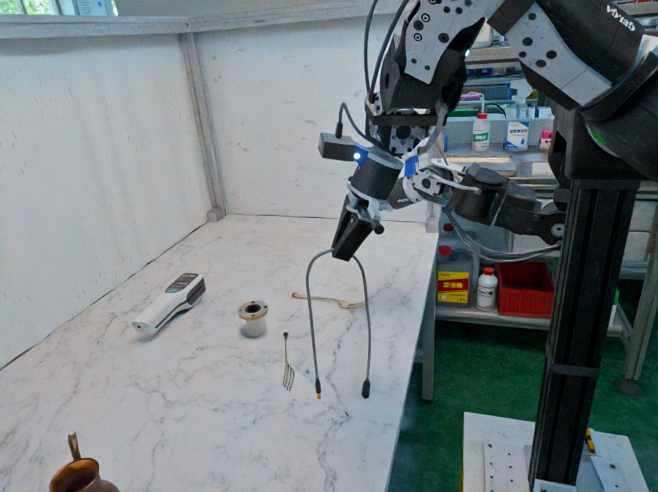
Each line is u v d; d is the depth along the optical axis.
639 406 1.602
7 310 0.930
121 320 1.054
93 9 6.277
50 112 0.997
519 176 1.482
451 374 1.818
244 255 1.325
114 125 1.177
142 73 1.258
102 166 1.144
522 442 0.938
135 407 0.793
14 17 0.863
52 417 0.787
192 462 0.678
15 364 0.933
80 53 1.061
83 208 1.094
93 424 0.764
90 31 1.030
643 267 2.069
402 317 0.978
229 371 0.860
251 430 0.725
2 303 0.920
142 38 1.250
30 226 0.967
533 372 1.794
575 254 0.603
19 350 0.962
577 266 0.609
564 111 0.566
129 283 1.220
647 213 1.414
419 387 1.766
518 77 4.026
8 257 0.920
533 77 0.407
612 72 0.370
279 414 0.752
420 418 1.626
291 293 1.106
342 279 1.150
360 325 0.963
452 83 0.486
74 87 1.052
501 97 6.544
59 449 0.721
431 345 1.573
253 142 1.518
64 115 1.028
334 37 1.302
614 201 0.563
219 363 0.884
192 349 0.932
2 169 0.905
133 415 0.776
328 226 1.478
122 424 0.759
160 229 1.368
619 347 1.890
